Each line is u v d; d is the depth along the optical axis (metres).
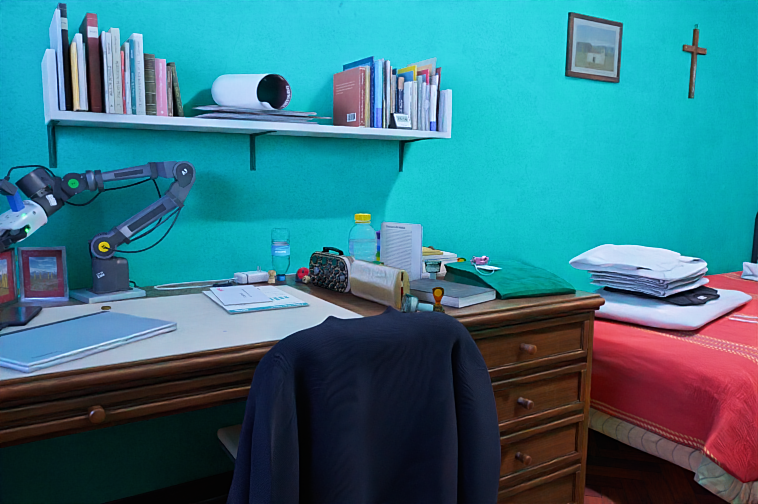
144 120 1.533
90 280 1.722
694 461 1.807
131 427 1.829
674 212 3.143
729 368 1.730
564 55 2.597
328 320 1.092
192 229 1.855
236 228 1.928
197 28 1.794
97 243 1.568
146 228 1.785
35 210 1.469
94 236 1.629
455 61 2.300
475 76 2.358
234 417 1.999
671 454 1.868
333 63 2.037
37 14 1.581
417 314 1.162
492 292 1.633
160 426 1.874
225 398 1.171
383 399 1.112
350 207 2.135
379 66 1.869
